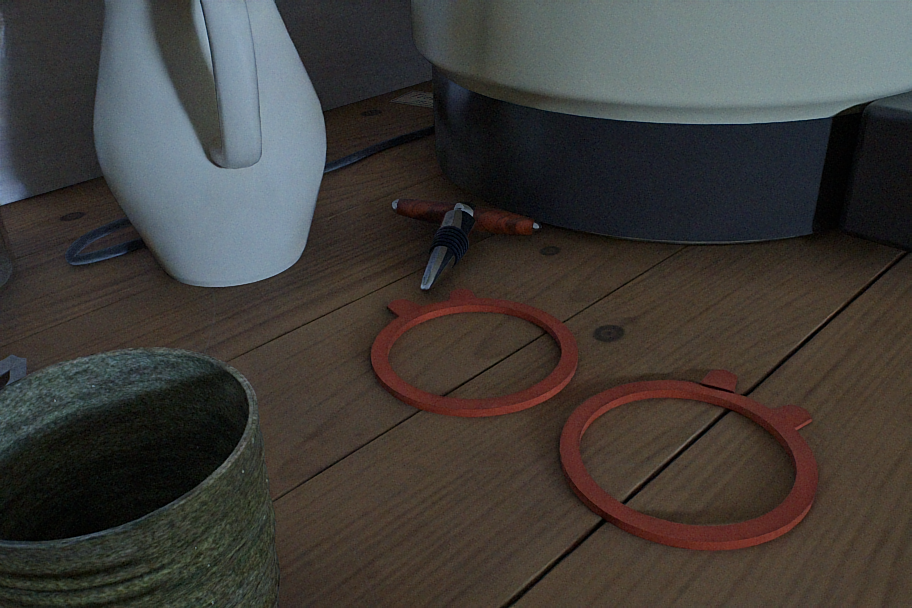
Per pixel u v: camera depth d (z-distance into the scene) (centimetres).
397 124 73.2
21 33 57.7
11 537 24.2
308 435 36.2
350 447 35.5
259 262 47.6
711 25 42.5
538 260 49.9
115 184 44.7
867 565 29.2
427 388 39.0
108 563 19.0
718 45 42.9
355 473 34.0
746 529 30.2
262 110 43.2
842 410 36.7
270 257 47.9
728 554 29.8
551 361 40.6
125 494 27.1
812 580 28.7
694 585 28.6
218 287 48.1
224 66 37.4
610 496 31.9
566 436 35.1
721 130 46.4
